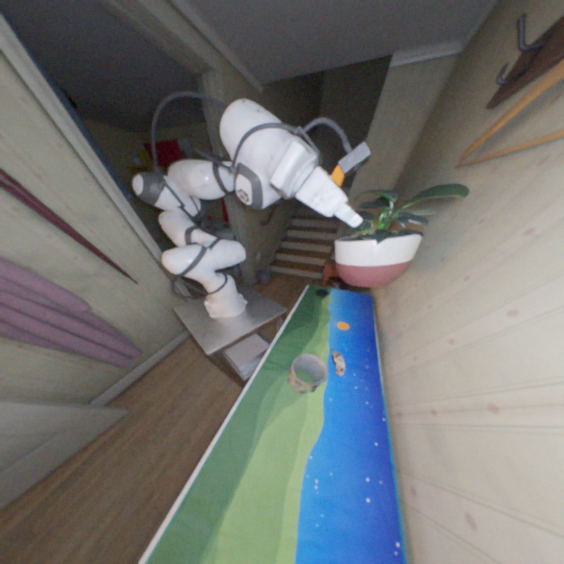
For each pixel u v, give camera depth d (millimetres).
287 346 517
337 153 2540
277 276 2482
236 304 647
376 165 1287
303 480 273
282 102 1487
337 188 205
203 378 1086
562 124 234
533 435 156
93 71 1072
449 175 506
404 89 995
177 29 674
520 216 245
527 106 307
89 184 611
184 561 212
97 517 615
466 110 555
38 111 476
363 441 317
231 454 300
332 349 495
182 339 1329
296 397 386
